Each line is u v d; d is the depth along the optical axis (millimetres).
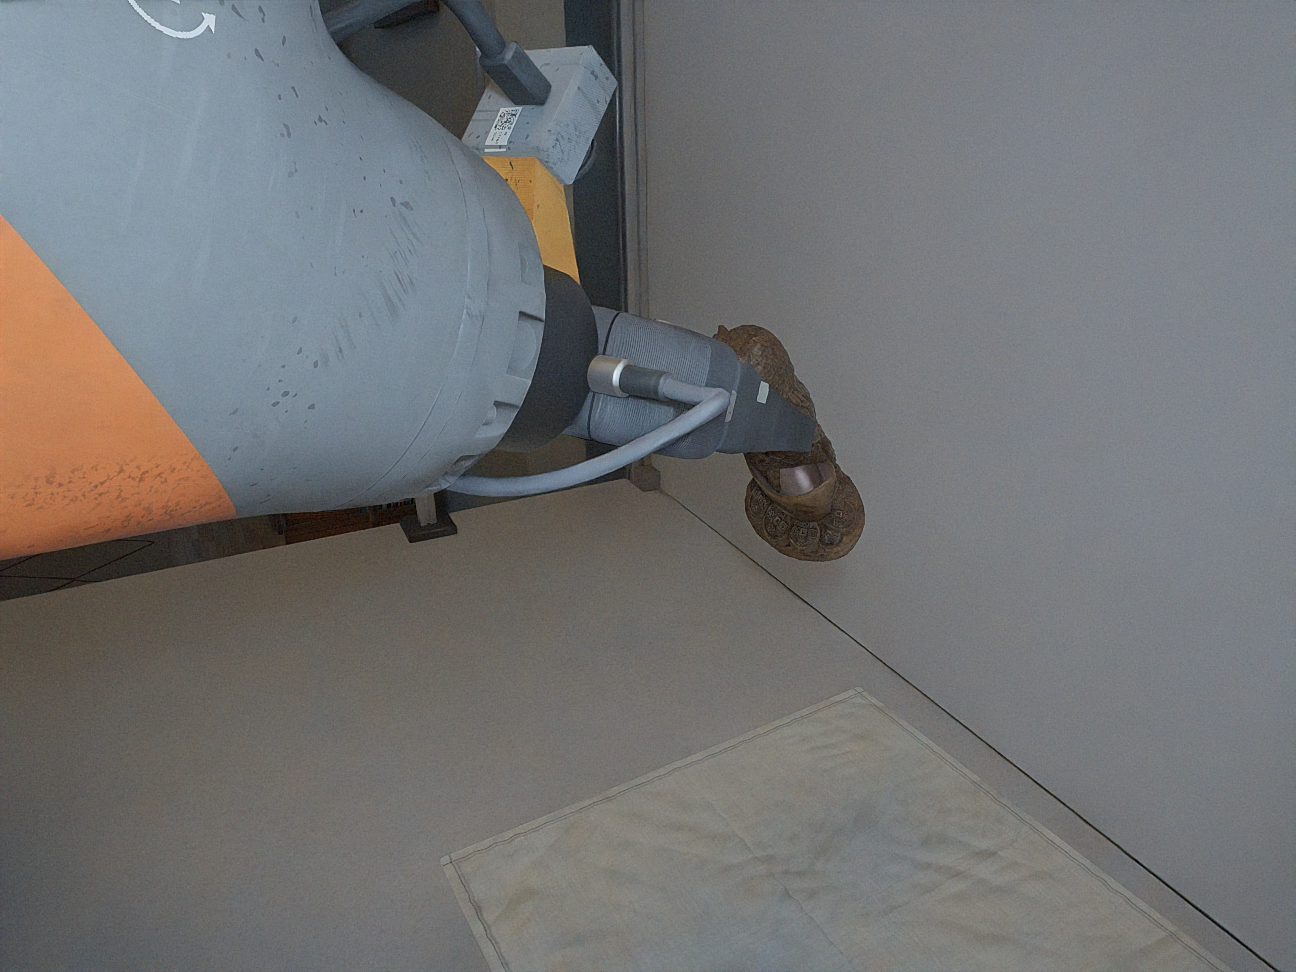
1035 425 643
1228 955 563
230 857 652
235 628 940
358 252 166
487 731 778
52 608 986
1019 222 623
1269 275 482
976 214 657
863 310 792
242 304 145
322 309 161
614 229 2467
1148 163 532
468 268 193
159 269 130
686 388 245
